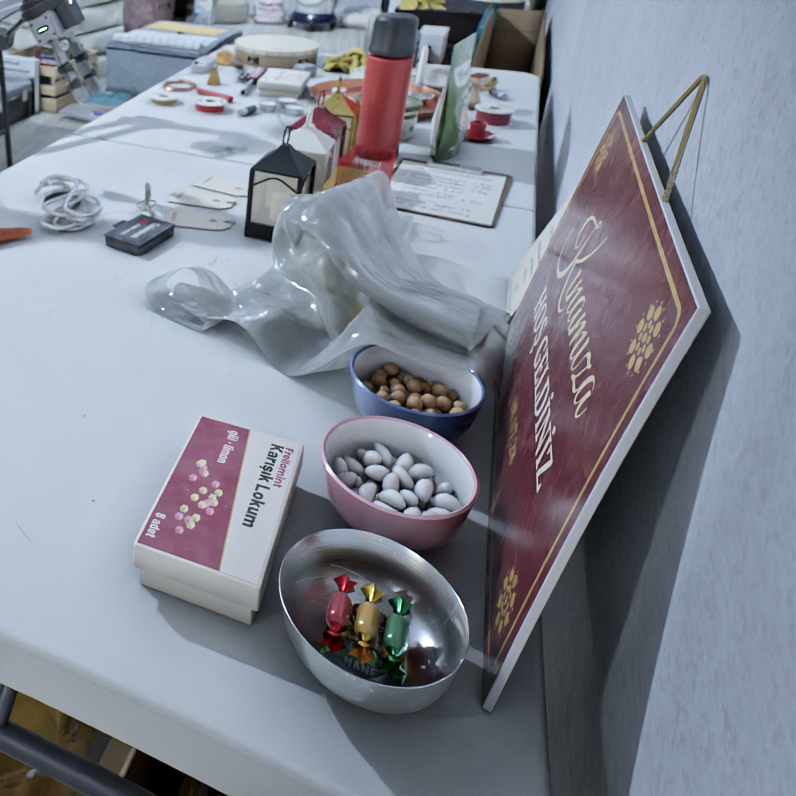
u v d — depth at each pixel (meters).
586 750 0.555
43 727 1.257
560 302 0.647
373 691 0.461
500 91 1.742
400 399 0.700
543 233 0.951
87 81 1.211
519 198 1.228
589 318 0.549
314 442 0.699
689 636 0.387
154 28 4.734
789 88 0.384
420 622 0.530
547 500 0.498
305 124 1.126
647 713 0.435
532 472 0.551
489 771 0.470
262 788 0.474
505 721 0.494
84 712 0.516
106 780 0.687
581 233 0.668
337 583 0.534
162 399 0.744
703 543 0.384
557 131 1.555
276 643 0.527
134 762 0.987
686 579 0.400
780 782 0.289
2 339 0.828
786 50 0.400
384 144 1.350
